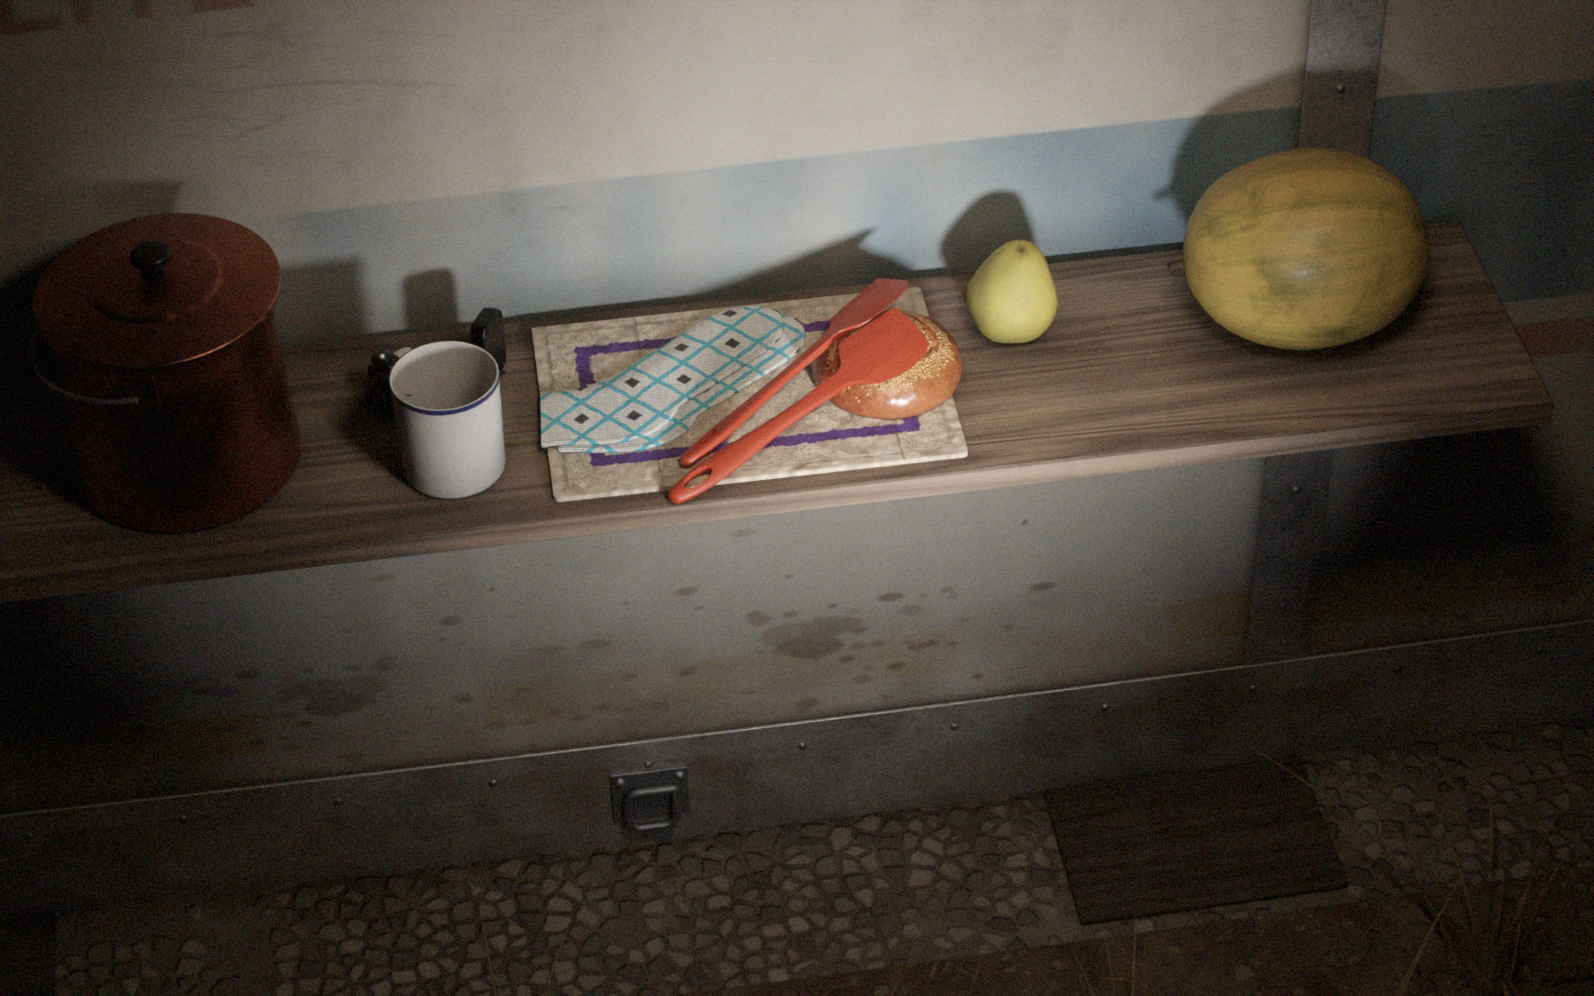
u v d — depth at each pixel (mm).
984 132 2436
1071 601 2786
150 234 2286
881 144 2428
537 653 2722
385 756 2775
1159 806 2903
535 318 2484
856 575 2725
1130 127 2455
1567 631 2901
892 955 2780
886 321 2382
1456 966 2754
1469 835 2873
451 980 2765
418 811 2816
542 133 2369
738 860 2868
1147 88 2433
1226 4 2393
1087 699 2856
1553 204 2574
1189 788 2919
